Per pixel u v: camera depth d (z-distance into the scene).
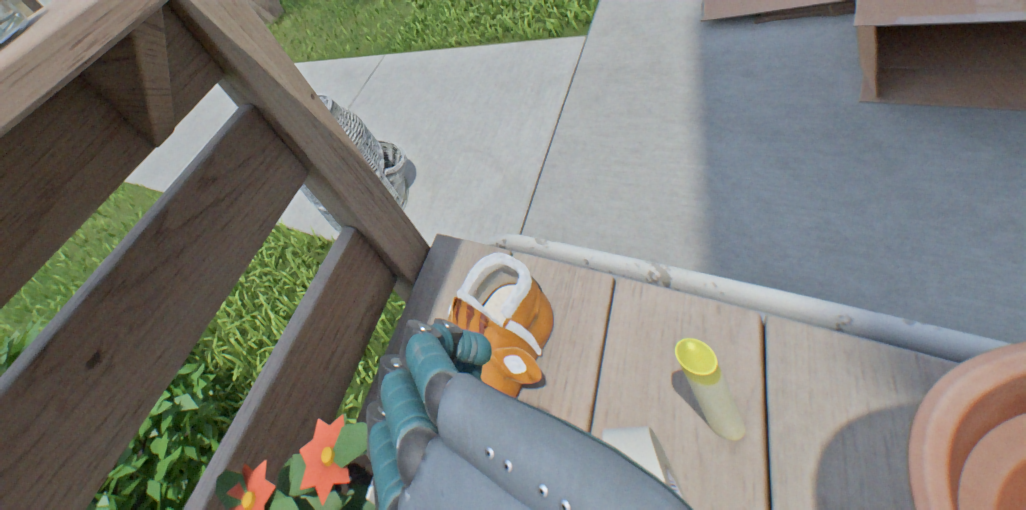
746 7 1.651
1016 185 1.040
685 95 1.556
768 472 0.291
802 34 1.522
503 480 0.132
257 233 0.375
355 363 0.441
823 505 0.268
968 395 0.180
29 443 0.268
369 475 0.308
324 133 0.411
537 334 0.374
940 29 1.339
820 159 1.233
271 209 0.385
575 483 0.122
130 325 0.306
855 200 1.137
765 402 0.311
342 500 0.239
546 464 0.127
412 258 0.486
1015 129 1.109
